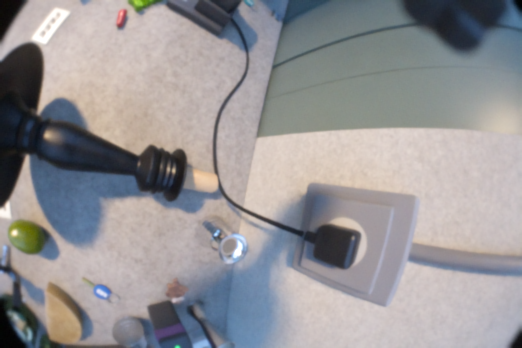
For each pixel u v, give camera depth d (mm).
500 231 52
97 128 148
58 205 108
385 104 179
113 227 169
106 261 155
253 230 303
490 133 72
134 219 193
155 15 166
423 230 122
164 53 197
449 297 76
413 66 152
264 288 256
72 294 97
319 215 166
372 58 199
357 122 207
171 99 220
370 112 194
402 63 164
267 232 278
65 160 81
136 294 182
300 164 256
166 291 221
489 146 74
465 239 84
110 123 161
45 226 87
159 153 168
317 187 185
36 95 57
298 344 180
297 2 363
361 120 203
